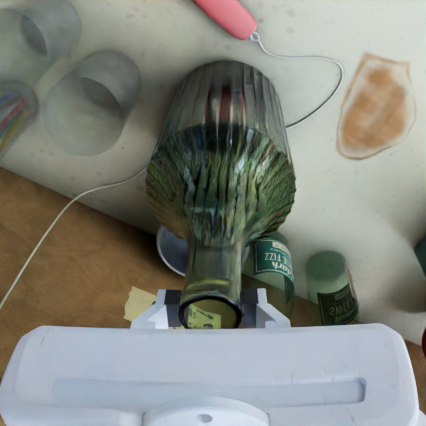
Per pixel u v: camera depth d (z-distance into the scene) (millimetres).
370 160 521
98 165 551
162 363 210
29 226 507
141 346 221
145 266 551
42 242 499
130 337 227
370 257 603
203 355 214
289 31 445
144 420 179
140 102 501
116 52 470
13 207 517
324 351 212
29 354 213
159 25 451
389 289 635
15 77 490
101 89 495
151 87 490
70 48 469
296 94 484
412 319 668
